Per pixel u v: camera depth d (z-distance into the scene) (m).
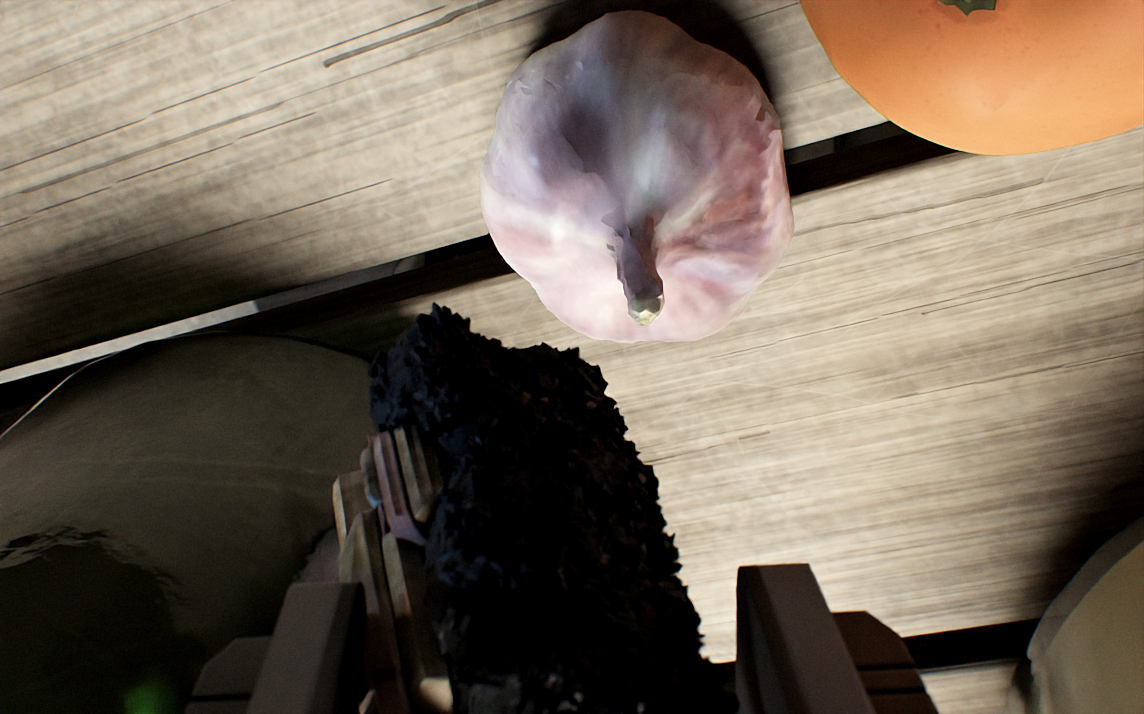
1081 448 0.280
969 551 0.297
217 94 0.292
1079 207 0.258
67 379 0.352
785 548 0.309
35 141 0.309
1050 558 0.293
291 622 0.132
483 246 0.791
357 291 0.326
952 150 0.263
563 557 0.136
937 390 0.282
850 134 0.709
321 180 0.295
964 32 0.204
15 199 0.317
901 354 0.281
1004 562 0.296
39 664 0.388
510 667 0.124
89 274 0.322
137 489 0.349
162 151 0.302
